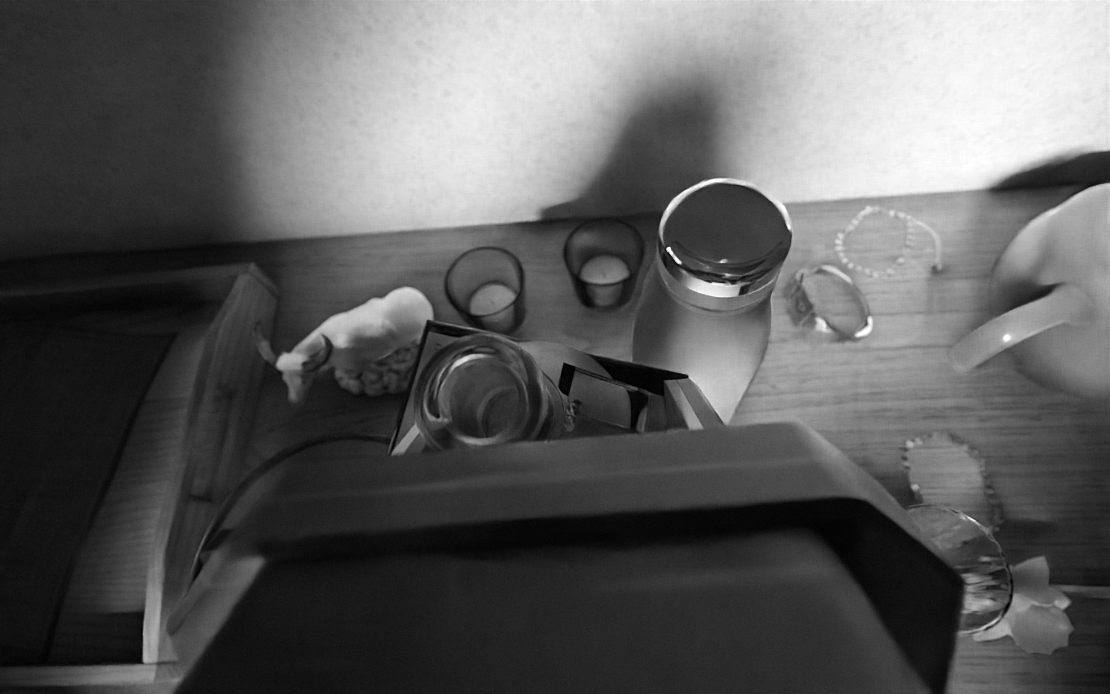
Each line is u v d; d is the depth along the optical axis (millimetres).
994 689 330
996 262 389
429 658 62
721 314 243
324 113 420
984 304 433
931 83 391
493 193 495
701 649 59
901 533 76
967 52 370
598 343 460
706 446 92
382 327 405
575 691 57
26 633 405
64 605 411
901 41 364
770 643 59
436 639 65
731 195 236
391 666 62
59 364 506
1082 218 336
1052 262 339
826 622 60
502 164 464
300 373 407
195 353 494
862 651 57
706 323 252
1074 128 425
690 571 70
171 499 379
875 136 434
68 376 499
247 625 71
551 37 364
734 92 399
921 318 435
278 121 427
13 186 493
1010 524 366
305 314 508
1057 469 377
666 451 92
